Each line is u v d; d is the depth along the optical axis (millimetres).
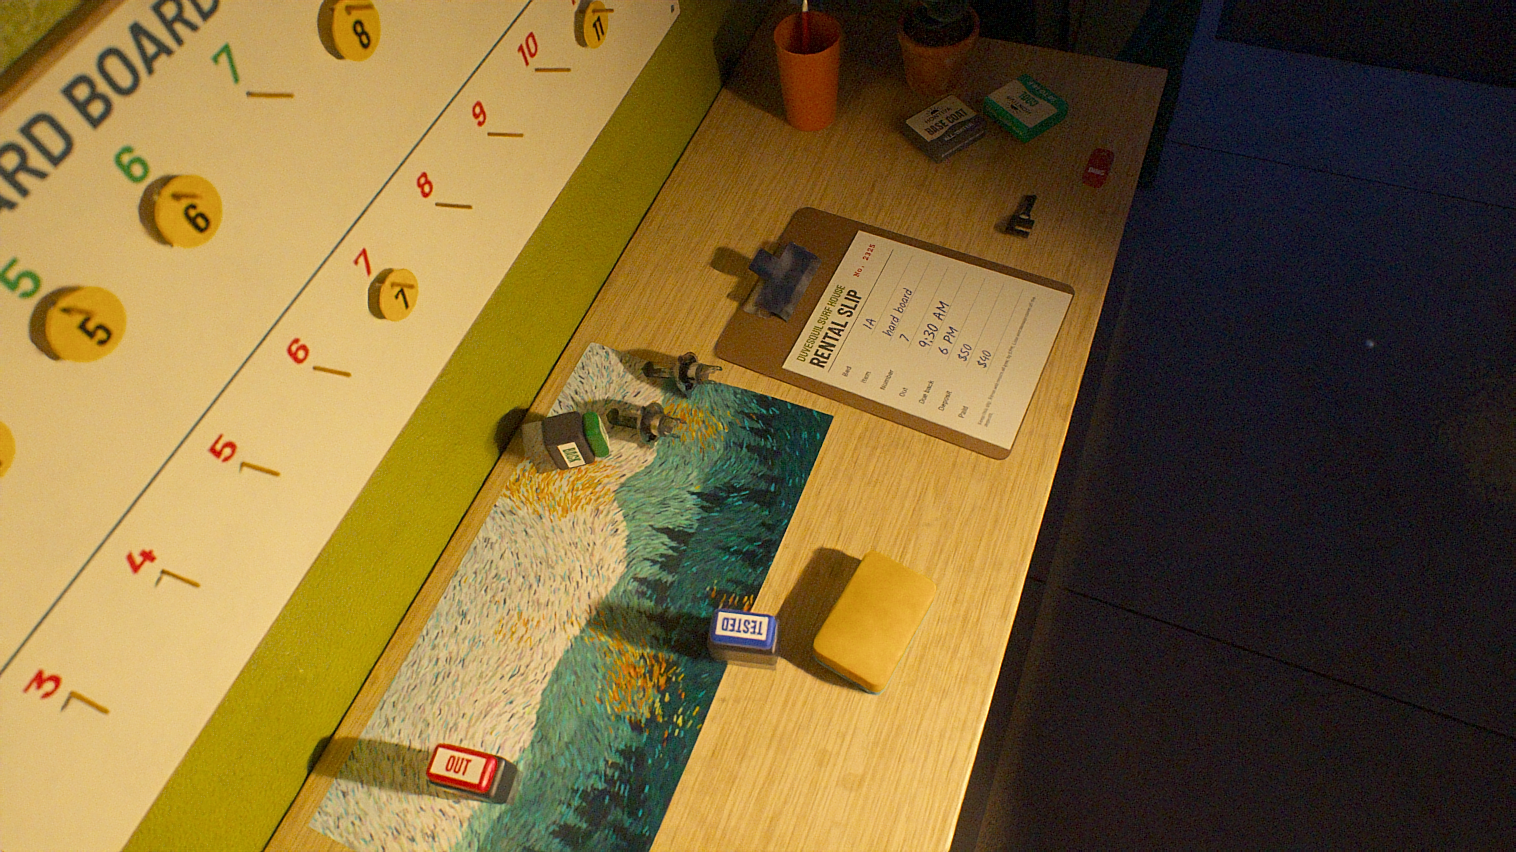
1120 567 1740
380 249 671
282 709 742
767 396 943
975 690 777
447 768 712
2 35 421
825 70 1053
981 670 785
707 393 952
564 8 796
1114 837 1513
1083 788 1554
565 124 851
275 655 716
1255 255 2071
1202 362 1946
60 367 476
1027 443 889
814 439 913
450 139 708
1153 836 1508
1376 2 2441
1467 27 2362
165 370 534
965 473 879
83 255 470
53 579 507
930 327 962
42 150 437
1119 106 1103
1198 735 1578
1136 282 2065
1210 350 1958
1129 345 1984
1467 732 1541
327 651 774
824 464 899
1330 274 2026
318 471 679
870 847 724
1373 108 2259
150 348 521
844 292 996
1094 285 975
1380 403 1858
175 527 574
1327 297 1997
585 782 769
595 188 967
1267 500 1778
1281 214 2122
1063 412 902
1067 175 1056
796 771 758
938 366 937
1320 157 2197
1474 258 2011
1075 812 1537
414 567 859
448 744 726
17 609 493
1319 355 1927
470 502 917
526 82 777
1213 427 1867
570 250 956
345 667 804
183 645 607
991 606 812
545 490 913
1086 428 1894
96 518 521
